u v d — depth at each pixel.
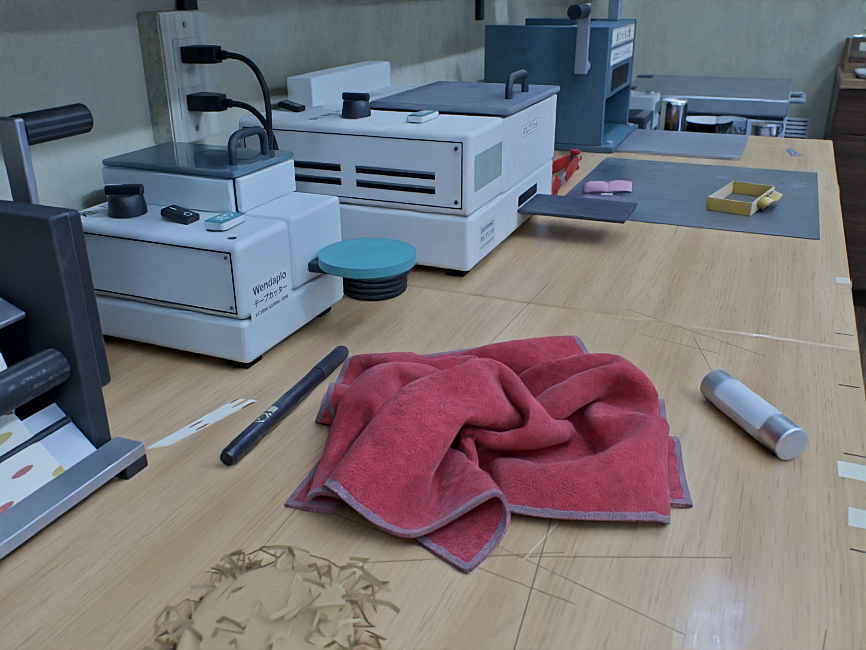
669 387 0.590
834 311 0.718
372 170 0.793
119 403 0.576
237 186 0.637
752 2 3.113
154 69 0.749
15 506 0.436
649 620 0.378
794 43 3.107
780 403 0.566
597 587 0.399
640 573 0.408
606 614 0.382
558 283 0.790
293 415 0.558
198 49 0.749
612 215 0.883
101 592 0.399
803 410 0.557
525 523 0.446
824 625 0.374
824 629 0.372
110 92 0.721
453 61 1.434
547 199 0.948
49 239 0.443
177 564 0.417
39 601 0.394
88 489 0.458
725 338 0.667
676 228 0.955
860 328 2.766
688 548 0.425
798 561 0.415
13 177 0.502
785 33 3.107
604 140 1.396
